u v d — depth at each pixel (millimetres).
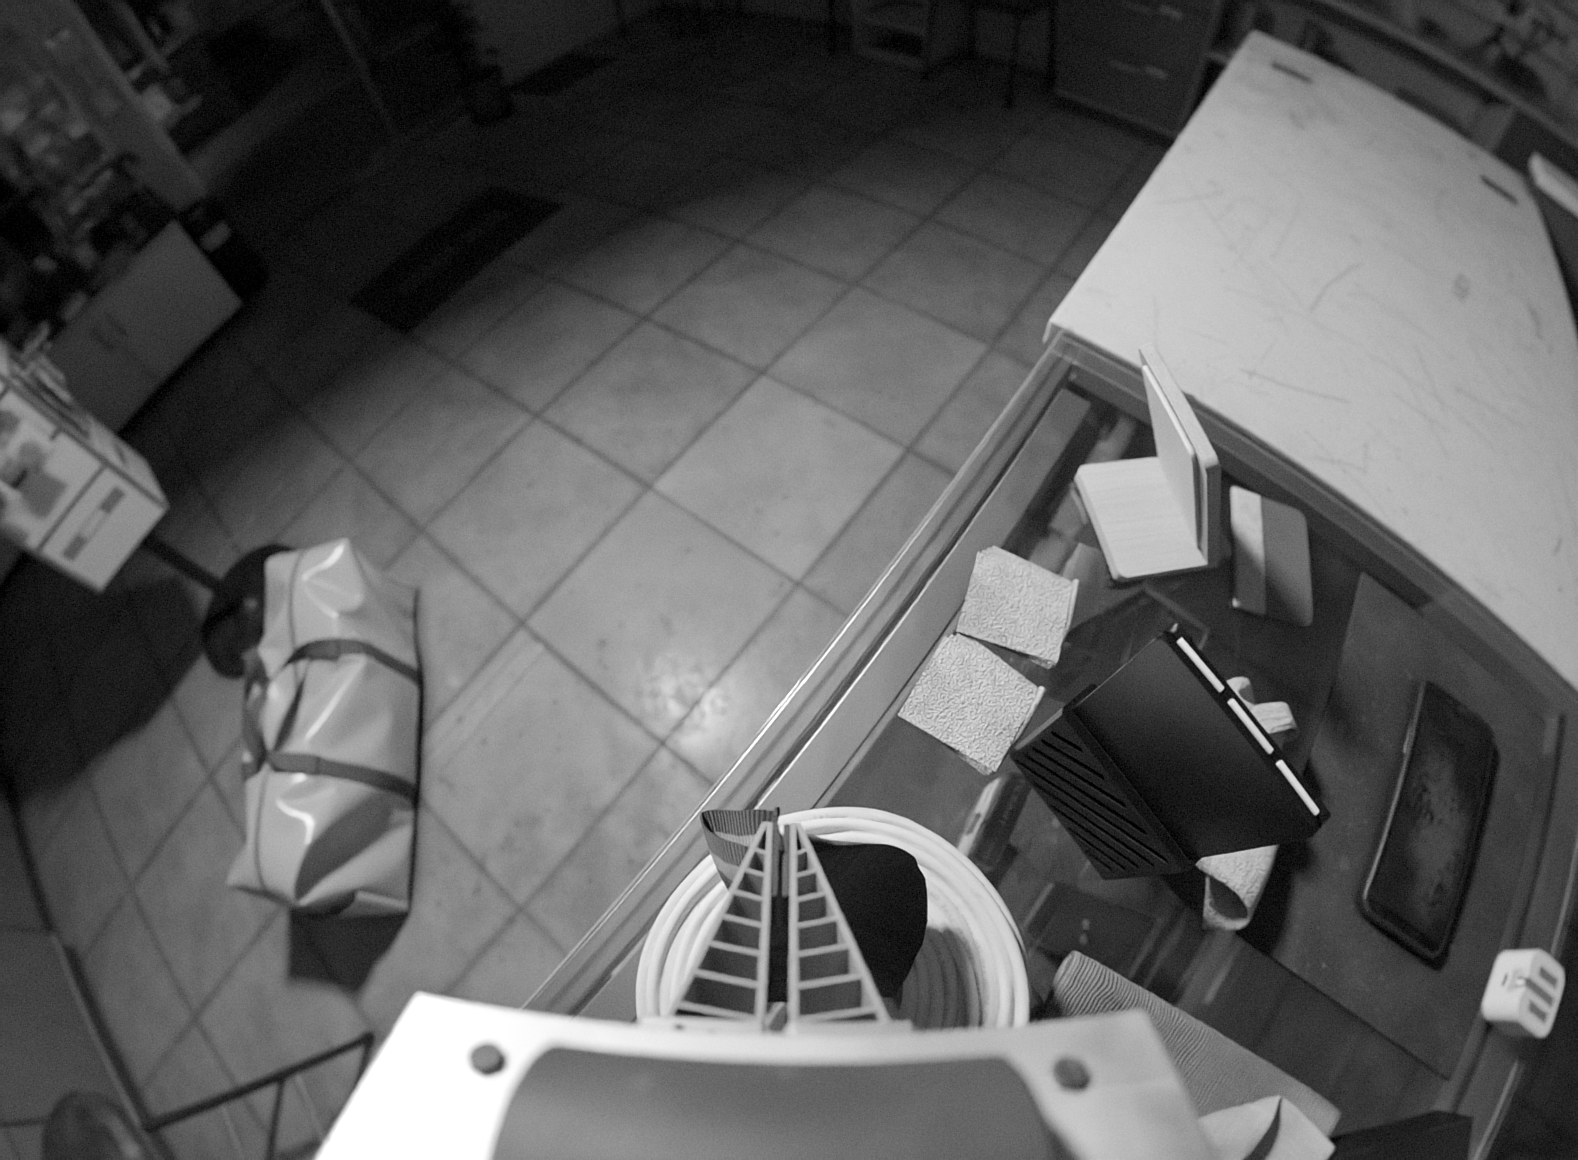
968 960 238
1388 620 306
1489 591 298
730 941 148
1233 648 1215
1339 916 248
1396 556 332
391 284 2209
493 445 1745
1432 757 259
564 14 2884
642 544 1534
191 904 1302
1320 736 290
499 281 2085
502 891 1242
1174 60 1665
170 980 1220
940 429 1554
